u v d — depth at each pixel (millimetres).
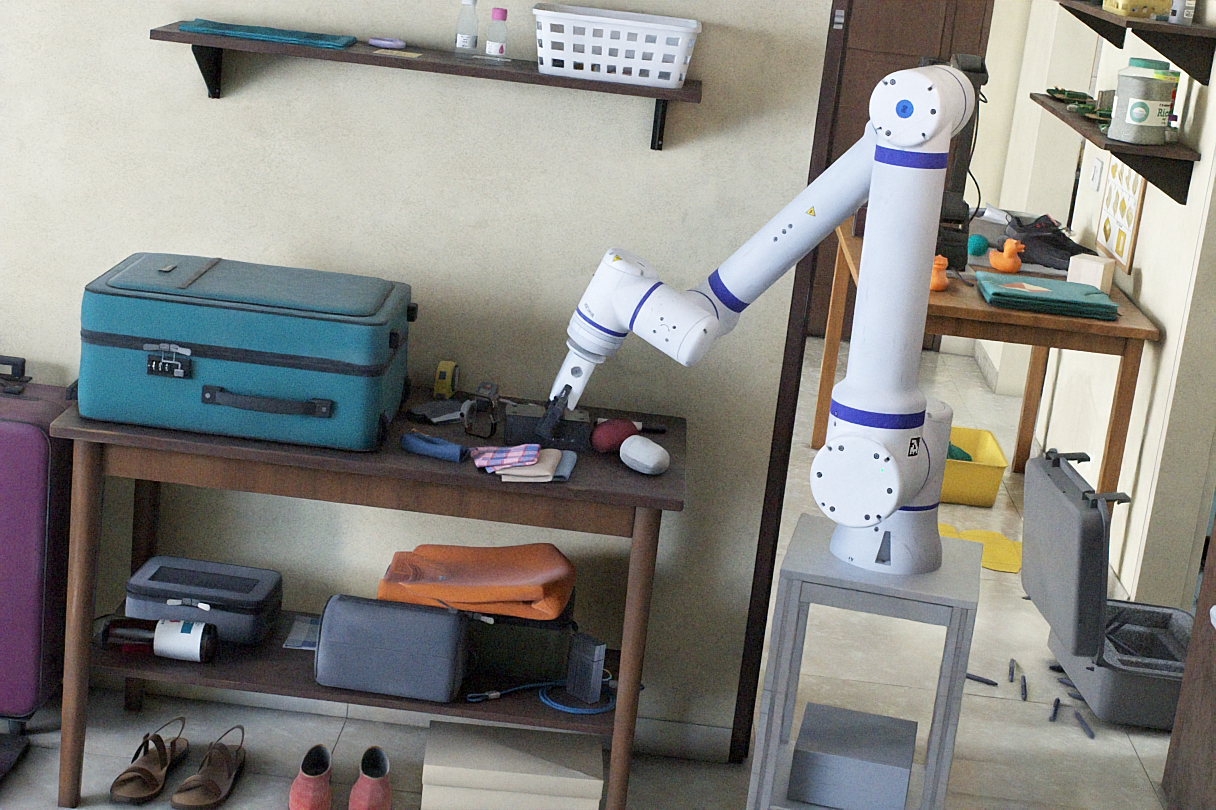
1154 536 5157
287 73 3856
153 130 3896
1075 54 7259
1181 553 5165
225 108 3879
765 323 3939
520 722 3650
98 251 3961
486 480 3450
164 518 4097
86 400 3494
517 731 3927
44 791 3731
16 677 3857
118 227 3947
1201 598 4178
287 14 3828
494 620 3786
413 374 3997
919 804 3737
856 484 3370
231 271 3652
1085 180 6415
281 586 3935
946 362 8003
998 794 4178
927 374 7766
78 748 3650
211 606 3801
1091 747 4467
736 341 3951
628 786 4022
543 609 3759
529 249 3923
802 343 3983
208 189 3920
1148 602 5203
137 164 3914
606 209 3896
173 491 4081
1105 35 6095
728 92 3829
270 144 3893
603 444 3636
